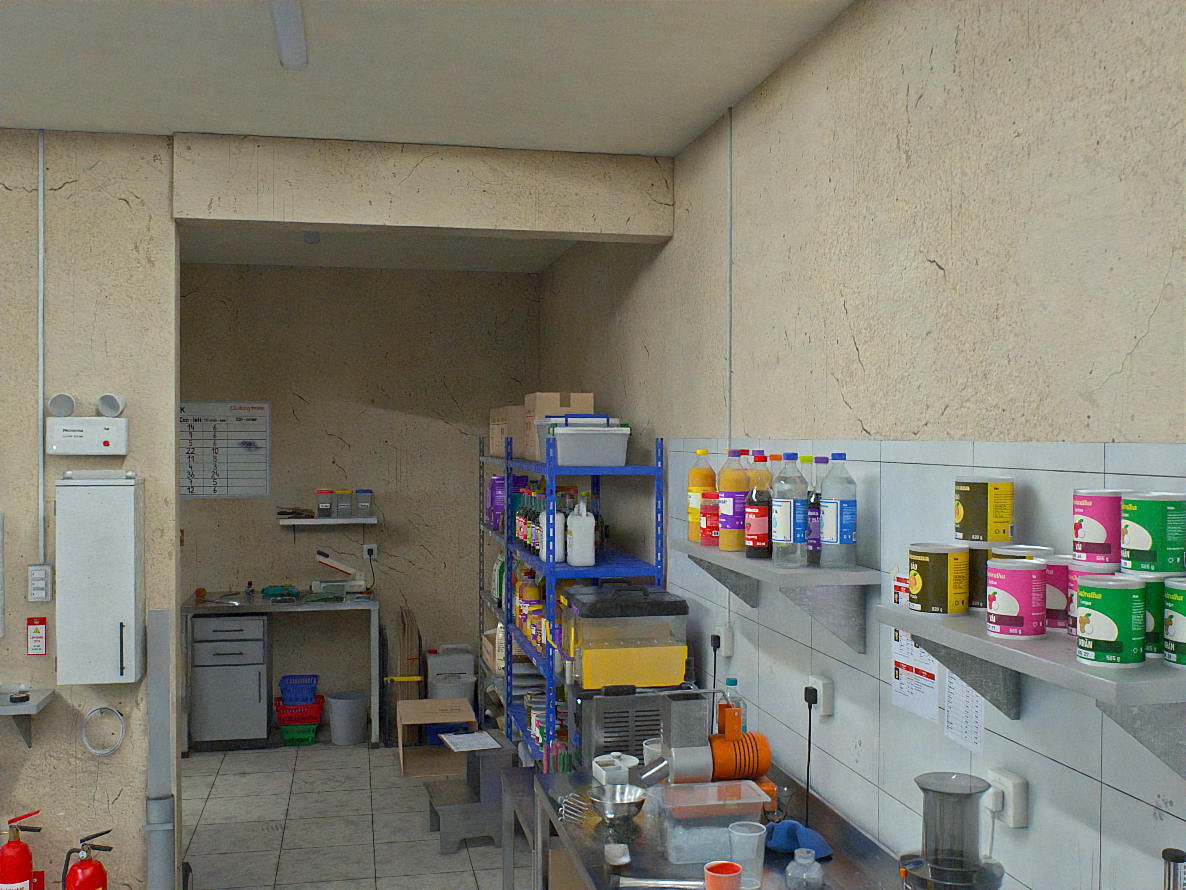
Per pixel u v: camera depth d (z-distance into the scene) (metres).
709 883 2.362
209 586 6.993
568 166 4.220
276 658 7.079
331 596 6.620
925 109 2.413
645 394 4.733
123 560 3.783
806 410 3.053
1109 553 1.697
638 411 4.850
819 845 2.734
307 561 7.112
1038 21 2.010
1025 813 2.035
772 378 3.301
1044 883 1.986
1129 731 1.520
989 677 2.051
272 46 3.075
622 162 4.262
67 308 3.925
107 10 2.806
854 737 2.749
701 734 3.004
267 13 2.833
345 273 7.142
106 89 3.453
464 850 4.965
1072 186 1.917
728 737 3.030
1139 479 1.748
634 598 3.838
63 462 3.927
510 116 3.759
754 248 3.447
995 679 2.053
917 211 2.449
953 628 1.833
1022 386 2.064
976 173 2.215
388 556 7.214
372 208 4.075
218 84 3.409
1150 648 1.588
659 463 4.518
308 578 7.114
